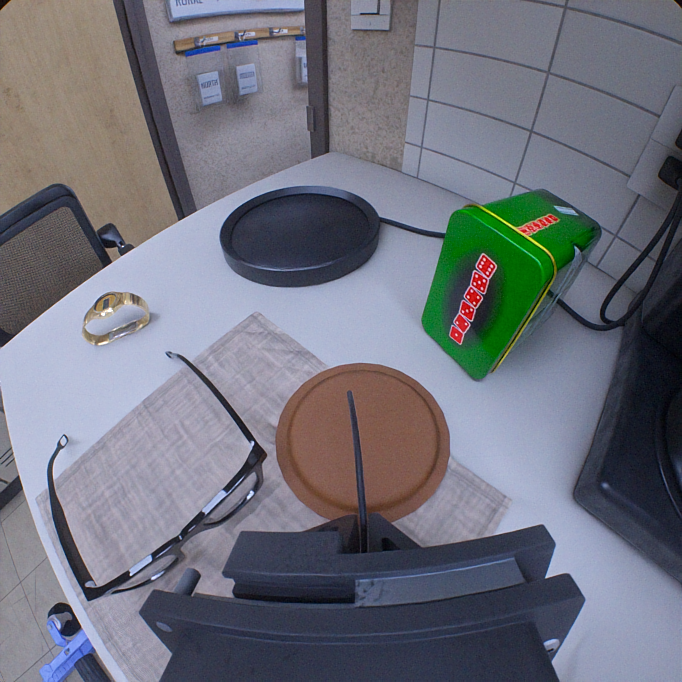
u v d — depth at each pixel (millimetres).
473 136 350
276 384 239
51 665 466
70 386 233
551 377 242
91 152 830
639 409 175
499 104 298
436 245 347
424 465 183
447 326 239
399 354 257
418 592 59
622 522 143
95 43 606
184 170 1245
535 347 261
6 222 520
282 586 72
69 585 137
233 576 68
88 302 299
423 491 180
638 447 158
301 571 67
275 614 54
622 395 189
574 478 188
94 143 820
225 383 239
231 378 242
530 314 182
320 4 322
